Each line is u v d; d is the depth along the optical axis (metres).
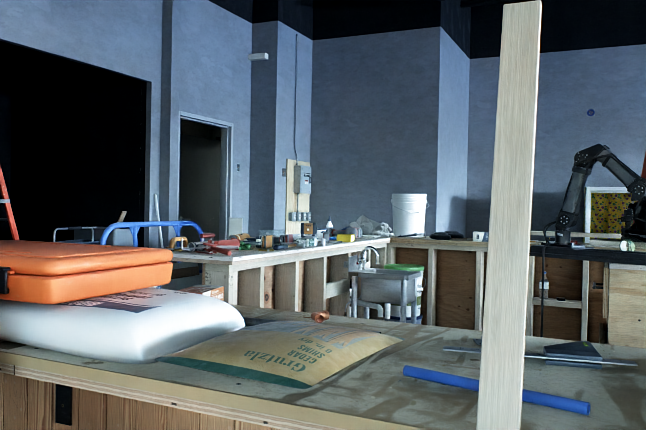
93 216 5.885
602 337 2.735
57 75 6.093
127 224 3.623
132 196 5.672
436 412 0.747
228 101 6.706
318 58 7.750
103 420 1.428
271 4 7.000
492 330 0.673
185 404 0.841
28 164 6.276
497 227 0.696
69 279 1.027
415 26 7.197
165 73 5.665
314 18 7.773
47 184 6.157
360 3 7.500
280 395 0.800
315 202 7.772
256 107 7.090
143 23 5.455
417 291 4.590
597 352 0.998
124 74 5.276
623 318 2.264
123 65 5.242
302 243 3.592
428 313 4.801
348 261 4.088
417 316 4.636
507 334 0.665
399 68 7.284
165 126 5.666
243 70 6.967
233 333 0.931
